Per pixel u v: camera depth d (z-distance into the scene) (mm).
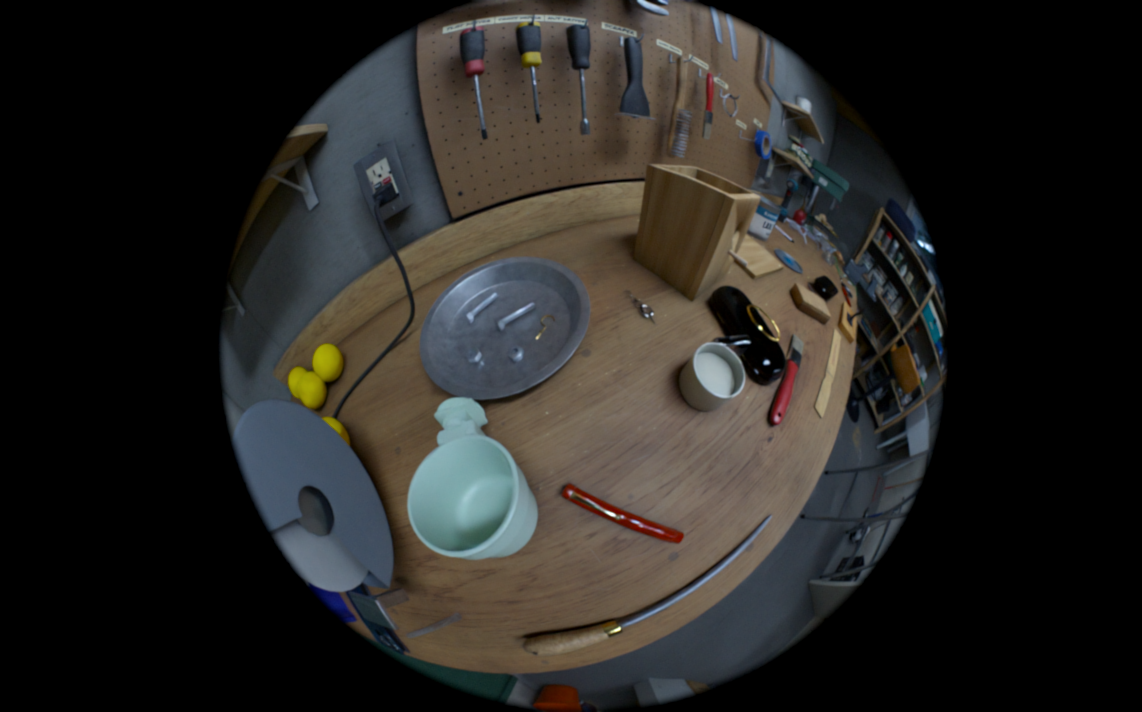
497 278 321
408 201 198
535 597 110
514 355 243
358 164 100
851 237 786
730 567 112
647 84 188
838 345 255
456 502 148
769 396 218
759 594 366
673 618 84
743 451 185
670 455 192
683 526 150
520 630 79
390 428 198
